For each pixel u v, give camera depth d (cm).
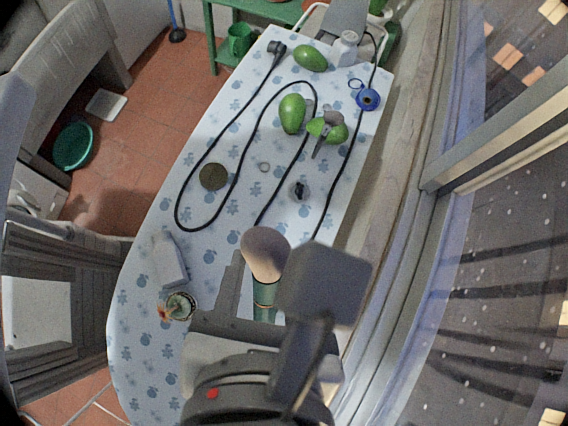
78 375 53.9
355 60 70.4
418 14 98.5
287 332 9.9
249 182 59.5
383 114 91.2
